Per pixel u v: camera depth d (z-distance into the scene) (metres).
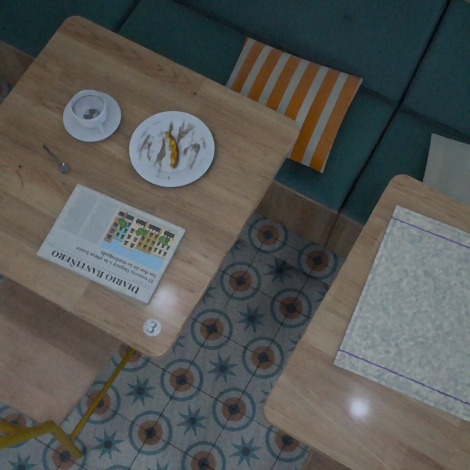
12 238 1.597
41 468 2.154
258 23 2.017
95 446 2.177
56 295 1.556
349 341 1.527
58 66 1.740
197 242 1.599
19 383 1.780
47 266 1.577
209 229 1.609
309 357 1.518
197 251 1.592
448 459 1.455
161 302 1.553
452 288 1.567
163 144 1.670
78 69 1.738
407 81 1.921
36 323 1.830
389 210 1.629
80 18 1.785
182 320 1.541
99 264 1.568
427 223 1.616
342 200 1.949
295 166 1.964
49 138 1.677
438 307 1.553
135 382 2.240
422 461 1.453
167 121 1.679
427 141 1.993
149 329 1.533
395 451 1.459
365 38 1.847
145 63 1.746
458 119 1.930
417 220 1.618
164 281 1.569
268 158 1.667
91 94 1.652
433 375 1.505
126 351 2.271
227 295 2.334
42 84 1.724
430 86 1.876
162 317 1.543
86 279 1.568
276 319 2.310
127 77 1.733
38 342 1.814
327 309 1.553
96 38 1.767
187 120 1.678
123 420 2.202
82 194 1.621
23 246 1.591
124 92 1.719
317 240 2.289
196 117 1.700
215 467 2.161
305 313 2.318
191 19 2.113
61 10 2.118
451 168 1.868
